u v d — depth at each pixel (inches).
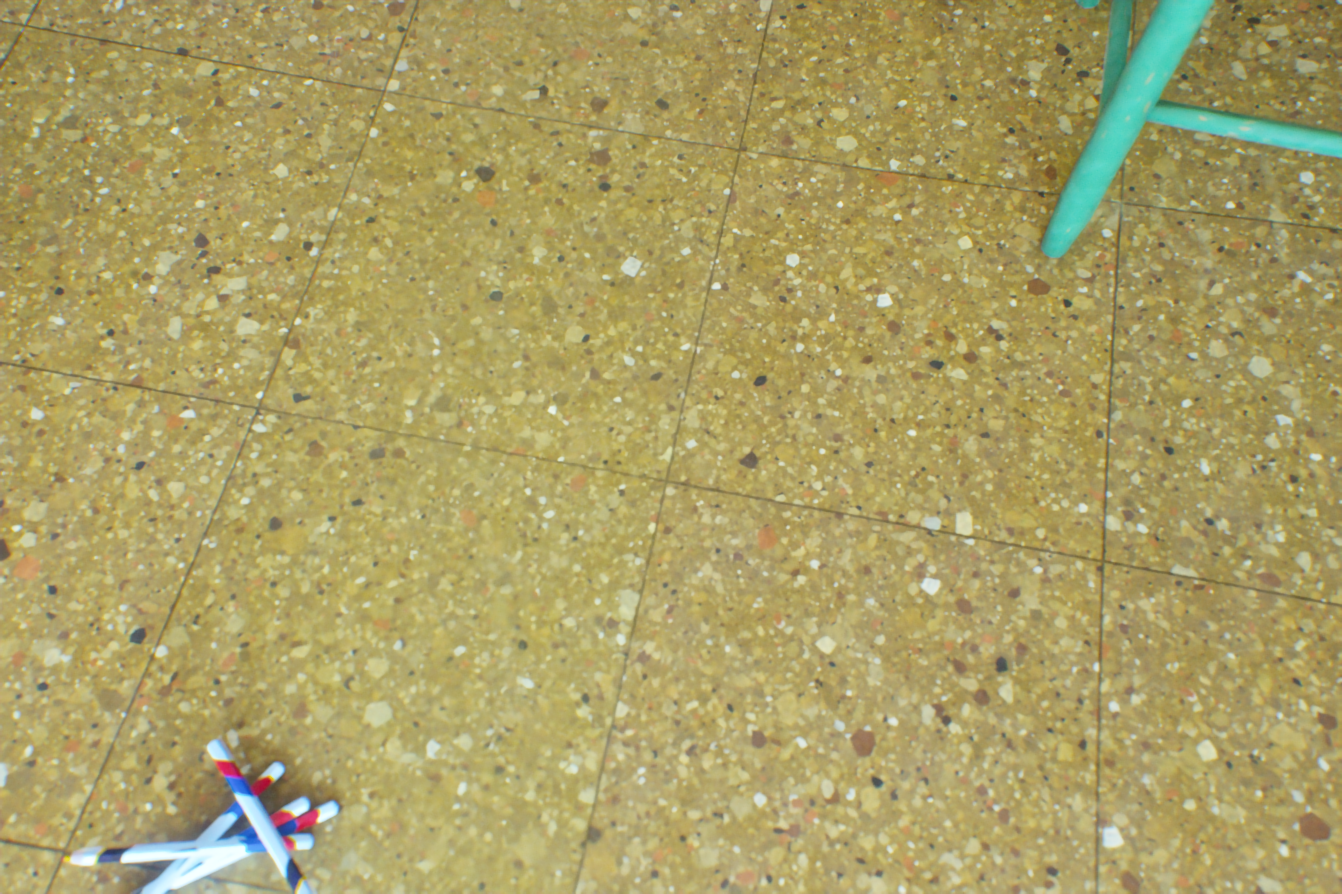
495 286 44.28
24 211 45.83
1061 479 40.52
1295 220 45.16
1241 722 36.88
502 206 45.94
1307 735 36.72
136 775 36.46
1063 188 42.07
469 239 45.25
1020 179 46.24
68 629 38.52
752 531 39.75
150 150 47.14
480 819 35.70
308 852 35.39
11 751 36.86
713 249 44.96
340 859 35.28
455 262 44.78
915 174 46.43
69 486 40.74
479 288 44.25
